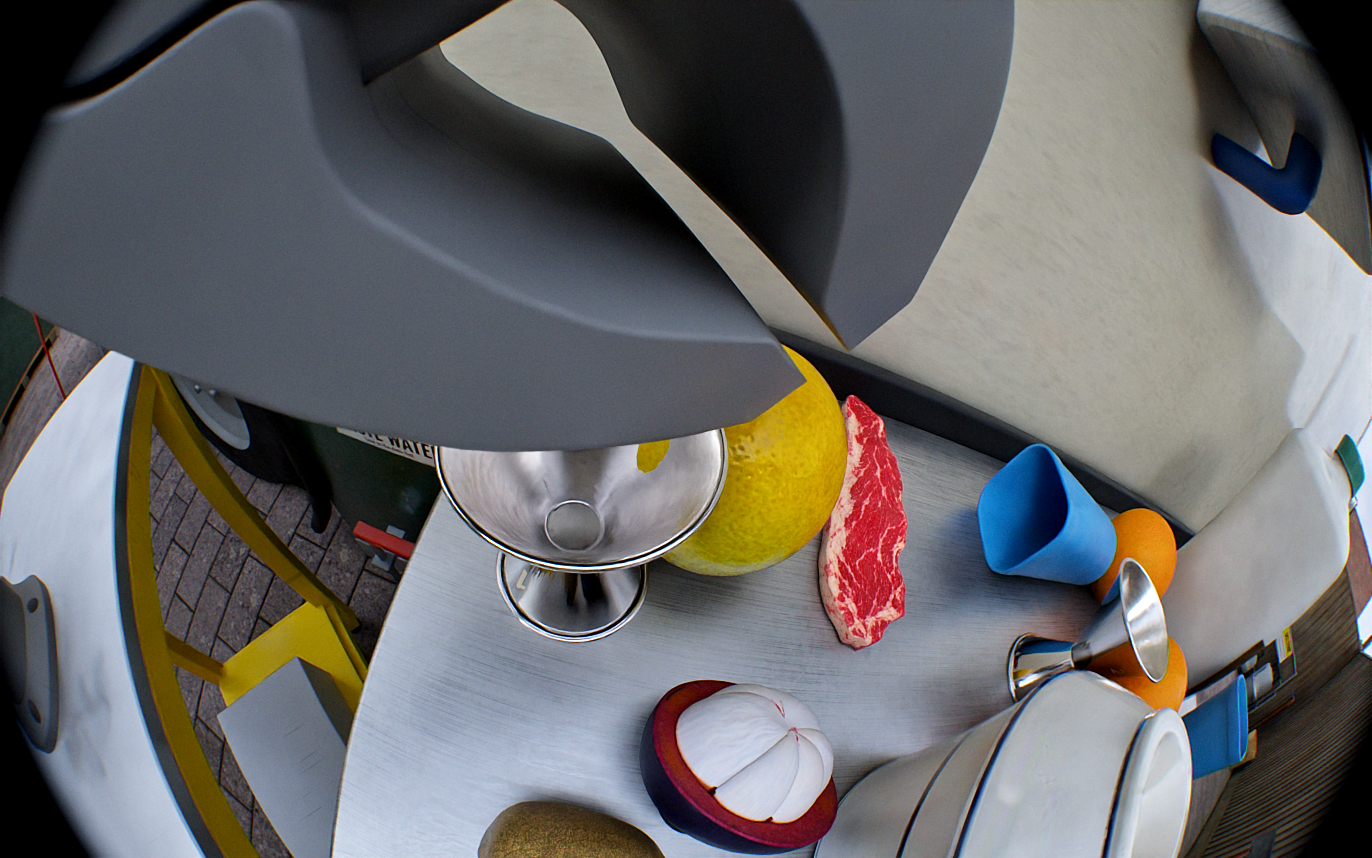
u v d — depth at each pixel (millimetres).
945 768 78
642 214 55
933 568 194
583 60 141
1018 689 153
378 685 101
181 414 173
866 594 163
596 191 53
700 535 118
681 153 62
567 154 59
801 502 115
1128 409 230
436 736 98
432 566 134
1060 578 189
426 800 83
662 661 138
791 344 236
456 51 129
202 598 414
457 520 148
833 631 161
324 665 397
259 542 308
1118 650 105
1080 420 250
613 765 111
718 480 94
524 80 147
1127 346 194
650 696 129
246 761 193
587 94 154
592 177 56
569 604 128
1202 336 159
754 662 145
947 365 242
